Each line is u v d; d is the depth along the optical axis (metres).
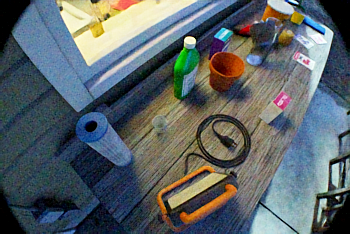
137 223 0.446
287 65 0.754
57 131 0.480
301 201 1.250
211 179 0.386
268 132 0.588
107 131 0.323
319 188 1.296
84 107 0.516
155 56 0.637
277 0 0.821
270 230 1.155
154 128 0.582
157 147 0.550
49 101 0.399
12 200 0.462
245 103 0.642
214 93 0.659
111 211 0.457
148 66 0.641
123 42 0.487
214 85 0.643
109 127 0.334
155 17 0.553
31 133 0.403
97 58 0.455
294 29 0.910
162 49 0.600
